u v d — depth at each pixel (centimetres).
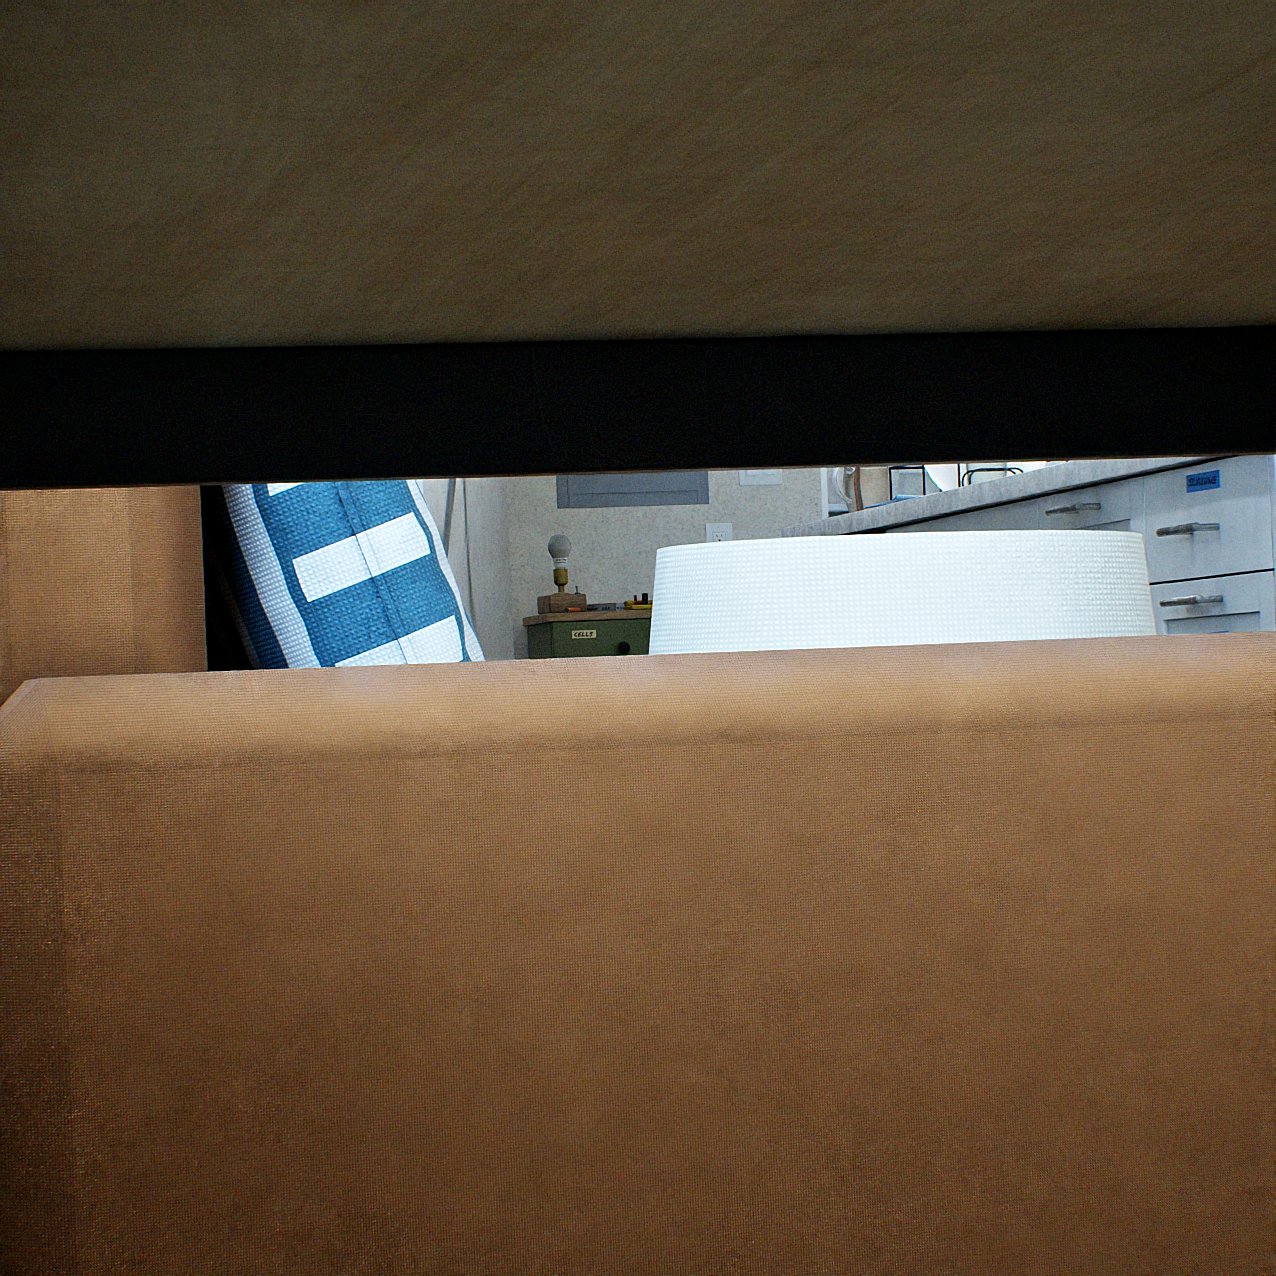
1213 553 465.9
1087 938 175.2
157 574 176.4
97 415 129.4
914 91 81.6
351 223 99.2
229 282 111.4
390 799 164.2
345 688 167.2
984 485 553.4
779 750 170.4
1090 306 129.5
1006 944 173.8
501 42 73.4
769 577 205.2
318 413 131.2
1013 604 203.4
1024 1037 174.0
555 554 881.6
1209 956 177.3
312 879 162.9
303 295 115.6
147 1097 160.1
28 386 128.9
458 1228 164.5
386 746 164.8
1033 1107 174.0
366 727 165.5
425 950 164.4
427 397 132.1
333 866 163.2
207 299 115.6
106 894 159.8
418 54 74.3
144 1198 159.9
